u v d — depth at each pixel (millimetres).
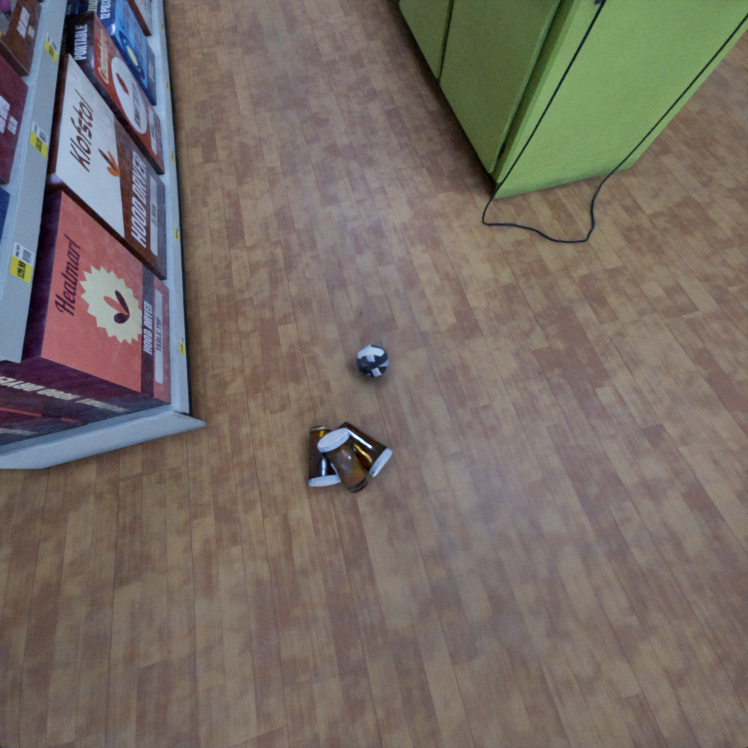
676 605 737
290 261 1105
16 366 484
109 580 776
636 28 790
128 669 716
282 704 687
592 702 681
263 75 1494
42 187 559
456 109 1219
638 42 820
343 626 732
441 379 939
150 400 725
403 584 758
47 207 582
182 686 703
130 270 738
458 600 745
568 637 718
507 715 675
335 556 782
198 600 756
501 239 1119
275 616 741
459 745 661
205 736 674
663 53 863
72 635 741
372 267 1088
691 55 890
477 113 1094
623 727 668
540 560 770
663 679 693
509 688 689
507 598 744
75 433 755
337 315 1024
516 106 923
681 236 1105
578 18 736
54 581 779
